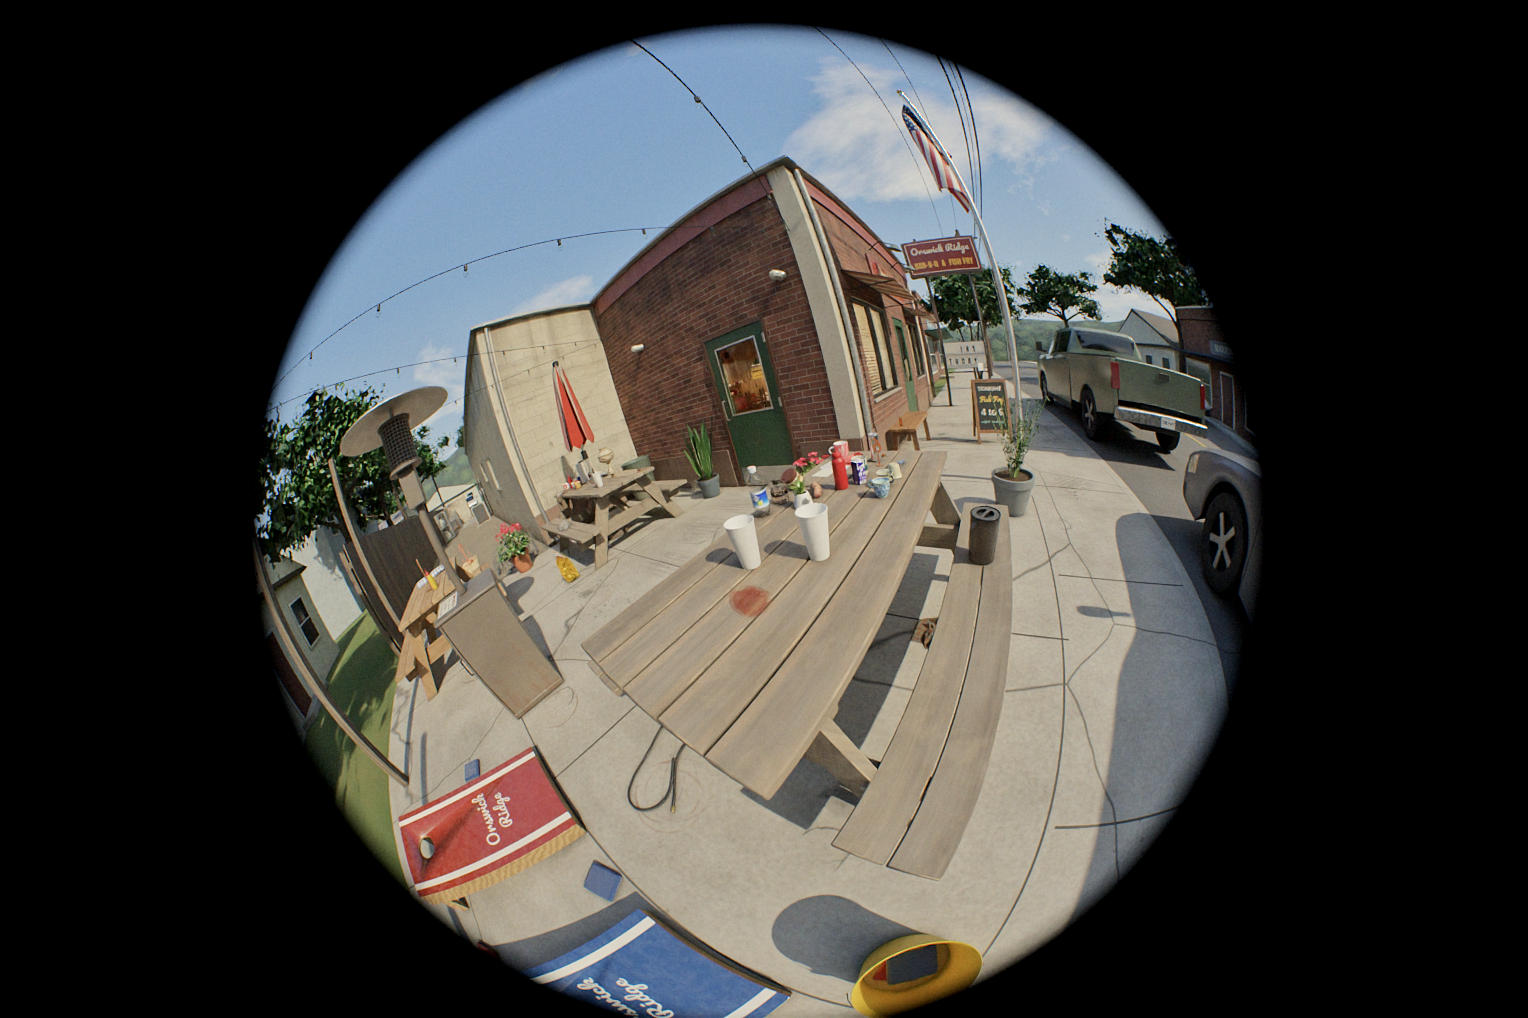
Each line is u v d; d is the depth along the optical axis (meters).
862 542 0.991
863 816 0.501
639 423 5.105
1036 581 1.413
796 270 2.466
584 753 1.184
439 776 0.836
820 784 0.921
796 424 3.445
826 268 2.396
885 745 0.992
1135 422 1.729
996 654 0.767
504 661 1.373
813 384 3.078
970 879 0.369
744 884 0.587
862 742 1.038
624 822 0.843
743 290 2.885
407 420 0.930
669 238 2.865
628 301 3.837
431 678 1.572
